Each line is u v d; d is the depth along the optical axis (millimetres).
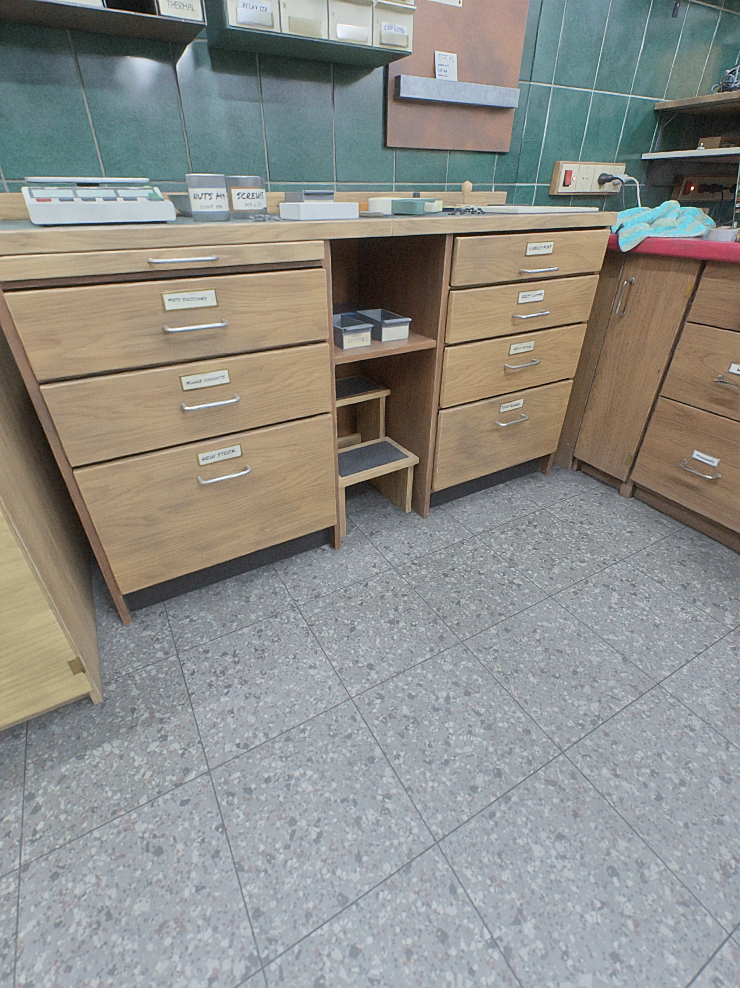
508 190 1623
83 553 1292
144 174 1117
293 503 1214
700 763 875
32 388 831
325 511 1281
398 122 1328
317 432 1147
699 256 1207
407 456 1455
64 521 1158
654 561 1353
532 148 1588
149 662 1067
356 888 719
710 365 1280
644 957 653
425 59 1286
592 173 1718
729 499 1328
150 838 776
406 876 731
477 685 1015
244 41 1025
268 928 680
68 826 791
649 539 1439
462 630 1142
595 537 1449
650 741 910
